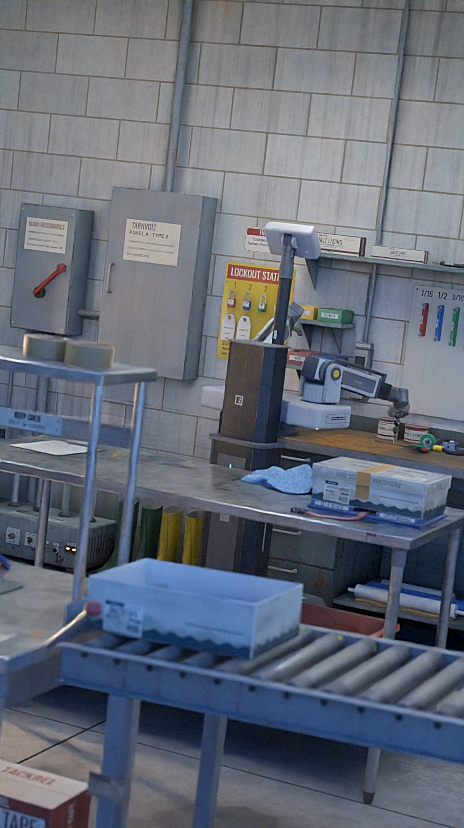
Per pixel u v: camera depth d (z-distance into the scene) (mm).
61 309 7986
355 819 4925
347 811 4985
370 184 7443
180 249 7691
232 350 6348
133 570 3554
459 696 3081
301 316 7435
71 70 8067
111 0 7946
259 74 7640
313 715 3067
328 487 5261
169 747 5392
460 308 7286
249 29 7647
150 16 7862
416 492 5128
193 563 7678
